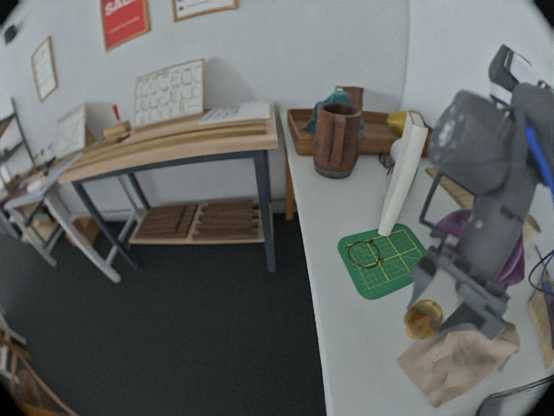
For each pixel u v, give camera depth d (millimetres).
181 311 957
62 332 626
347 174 491
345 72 899
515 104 59
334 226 373
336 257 319
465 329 101
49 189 536
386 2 569
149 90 796
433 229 149
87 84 736
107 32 547
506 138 63
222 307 992
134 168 641
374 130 784
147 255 1264
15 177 734
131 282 1075
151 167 647
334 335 220
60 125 762
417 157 232
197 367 716
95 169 570
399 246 318
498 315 61
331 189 465
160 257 1255
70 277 1011
